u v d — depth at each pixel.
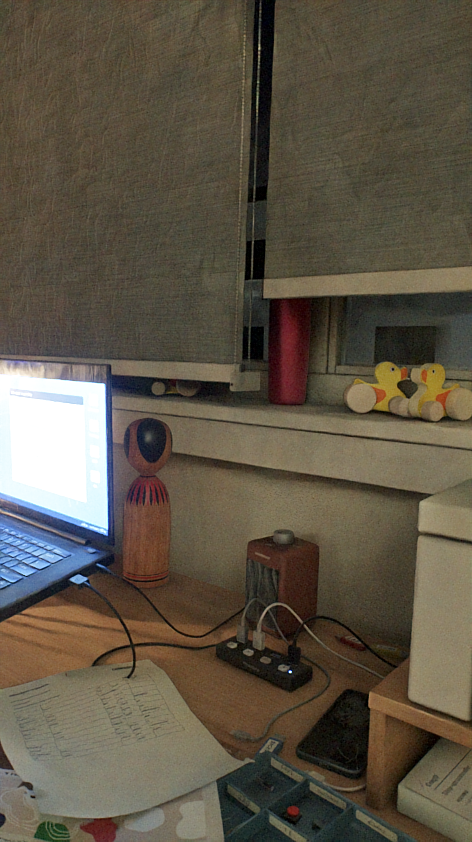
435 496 0.557
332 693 0.794
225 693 0.786
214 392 1.439
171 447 1.131
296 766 0.651
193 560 1.308
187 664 0.857
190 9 1.171
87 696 0.752
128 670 0.818
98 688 0.767
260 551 0.952
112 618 0.996
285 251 1.073
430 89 0.905
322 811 0.583
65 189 1.427
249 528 1.211
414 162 0.925
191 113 1.184
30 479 0.928
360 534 1.064
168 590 1.121
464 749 0.641
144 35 1.247
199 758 0.654
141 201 1.279
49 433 0.881
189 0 1.172
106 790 0.591
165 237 1.245
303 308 1.206
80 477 0.839
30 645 0.897
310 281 1.040
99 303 1.377
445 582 0.531
